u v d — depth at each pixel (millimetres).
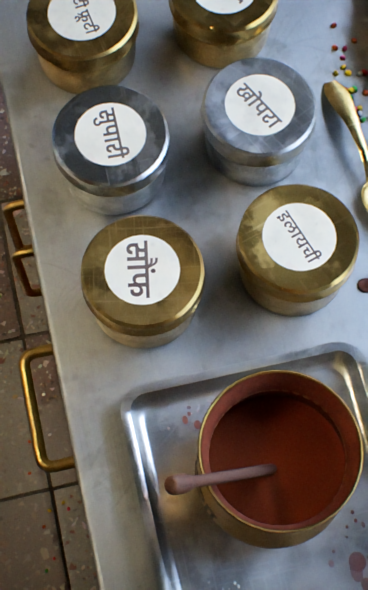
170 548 714
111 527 720
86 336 772
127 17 809
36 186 818
